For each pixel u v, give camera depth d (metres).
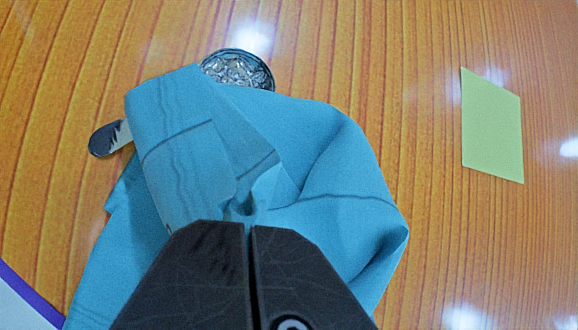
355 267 0.141
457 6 0.253
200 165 0.112
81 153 0.150
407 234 0.135
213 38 0.179
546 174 0.269
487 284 0.226
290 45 0.194
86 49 0.155
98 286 0.136
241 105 0.164
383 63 0.216
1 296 0.127
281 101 0.168
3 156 0.136
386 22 0.222
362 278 0.137
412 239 0.207
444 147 0.225
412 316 0.201
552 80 0.295
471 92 0.242
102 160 0.153
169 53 0.170
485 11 0.267
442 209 0.218
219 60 0.175
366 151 0.160
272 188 0.090
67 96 0.150
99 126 0.154
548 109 0.284
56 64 0.149
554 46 0.309
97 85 0.156
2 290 0.128
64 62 0.151
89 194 0.149
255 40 0.187
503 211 0.240
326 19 0.205
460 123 0.234
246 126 0.122
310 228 0.141
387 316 0.194
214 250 0.070
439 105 0.229
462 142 0.231
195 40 0.176
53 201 0.143
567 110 0.299
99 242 0.141
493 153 0.242
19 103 0.141
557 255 0.264
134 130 0.138
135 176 0.155
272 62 0.189
